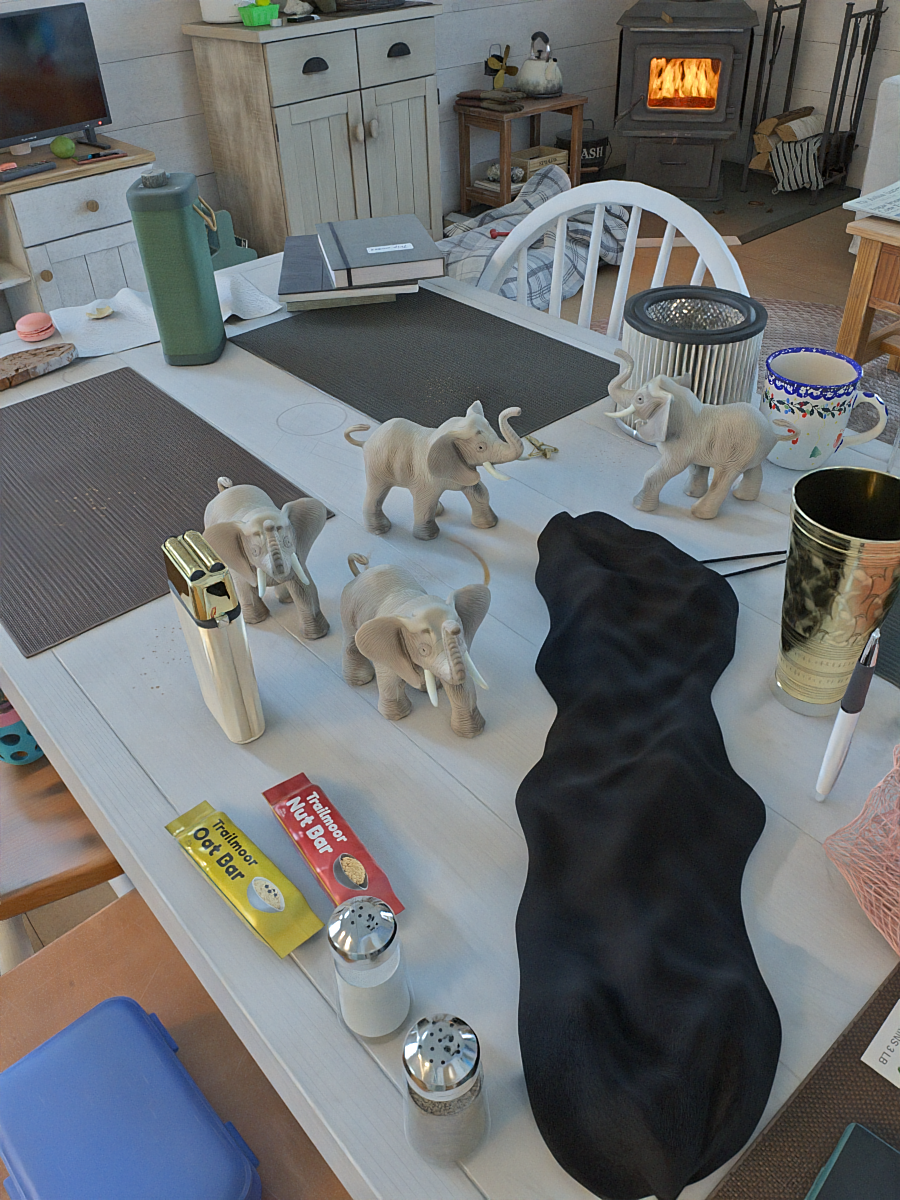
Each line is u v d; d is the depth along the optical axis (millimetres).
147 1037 708
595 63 4193
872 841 552
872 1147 407
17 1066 693
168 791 601
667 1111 404
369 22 2885
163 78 3000
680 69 4111
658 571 701
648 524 823
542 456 922
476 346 1133
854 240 3316
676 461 802
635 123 3925
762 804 557
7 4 2615
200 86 3013
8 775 1009
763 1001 454
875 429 850
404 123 3179
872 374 2699
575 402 1007
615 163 4586
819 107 4150
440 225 3494
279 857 558
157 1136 650
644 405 796
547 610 733
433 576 773
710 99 3886
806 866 540
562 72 4092
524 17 3820
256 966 502
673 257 3561
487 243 3323
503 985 489
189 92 3077
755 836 540
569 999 435
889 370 2711
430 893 535
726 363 868
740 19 3723
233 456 939
